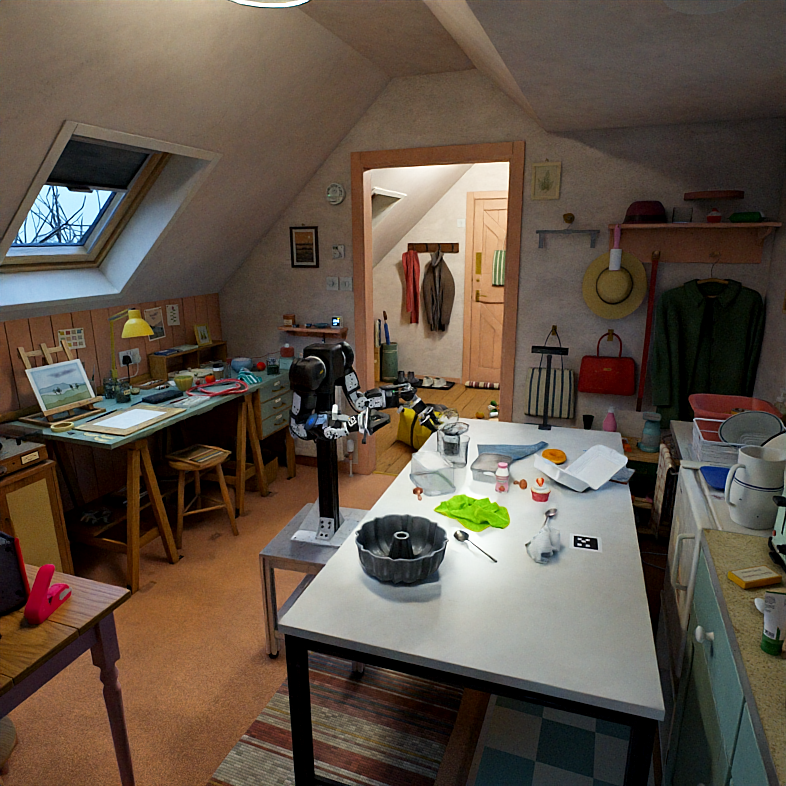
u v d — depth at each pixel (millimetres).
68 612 1339
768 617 999
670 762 1572
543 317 3336
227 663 2223
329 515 2233
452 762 1792
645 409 3260
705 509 1588
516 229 3253
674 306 3008
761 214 2684
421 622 1356
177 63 2108
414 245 6303
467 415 5391
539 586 1495
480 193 5956
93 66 1872
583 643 1281
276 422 3673
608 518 1859
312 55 2617
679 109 2543
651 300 3047
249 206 3381
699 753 1276
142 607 2568
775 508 1431
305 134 3147
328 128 3265
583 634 1310
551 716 1962
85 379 2845
